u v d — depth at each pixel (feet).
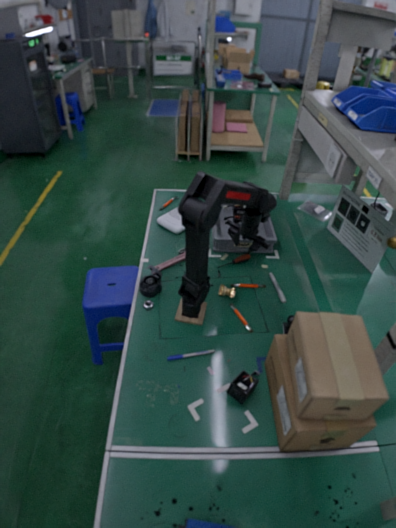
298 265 3.890
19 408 4.939
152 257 3.897
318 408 1.910
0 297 6.654
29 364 5.542
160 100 17.618
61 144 12.729
